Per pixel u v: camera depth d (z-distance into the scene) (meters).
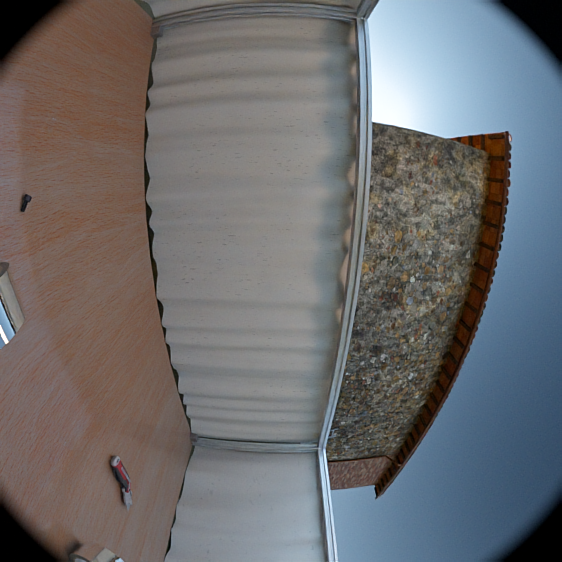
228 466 0.870
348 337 0.719
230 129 0.563
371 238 5.061
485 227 4.828
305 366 0.809
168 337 0.772
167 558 0.446
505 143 3.567
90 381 0.386
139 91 0.461
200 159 0.588
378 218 4.902
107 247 0.460
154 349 0.688
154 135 0.563
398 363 6.286
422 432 6.694
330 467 8.220
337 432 7.331
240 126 0.562
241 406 0.895
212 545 0.546
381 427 7.323
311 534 0.604
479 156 4.264
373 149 4.398
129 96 0.428
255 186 0.609
